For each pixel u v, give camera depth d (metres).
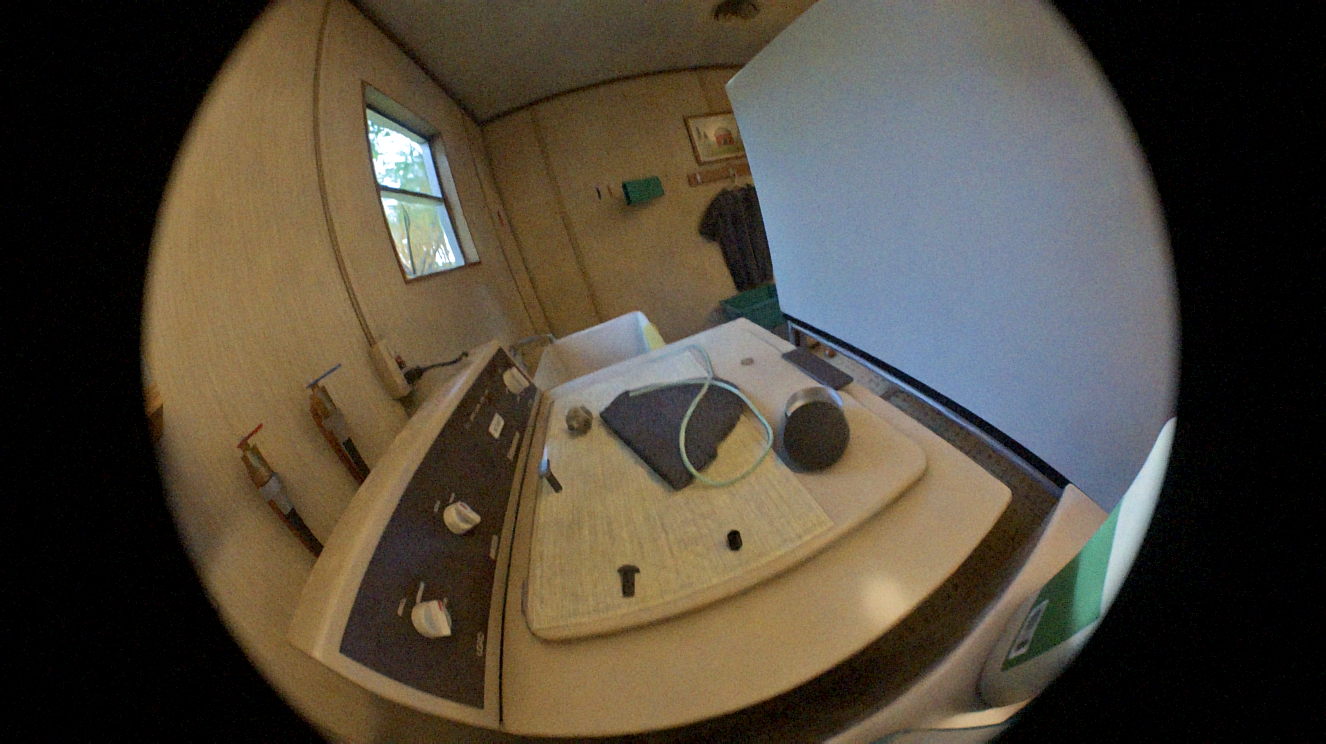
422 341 0.605
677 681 0.143
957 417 0.399
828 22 0.288
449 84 0.919
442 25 0.516
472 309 0.946
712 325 2.341
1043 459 0.187
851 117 0.391
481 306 1.031
